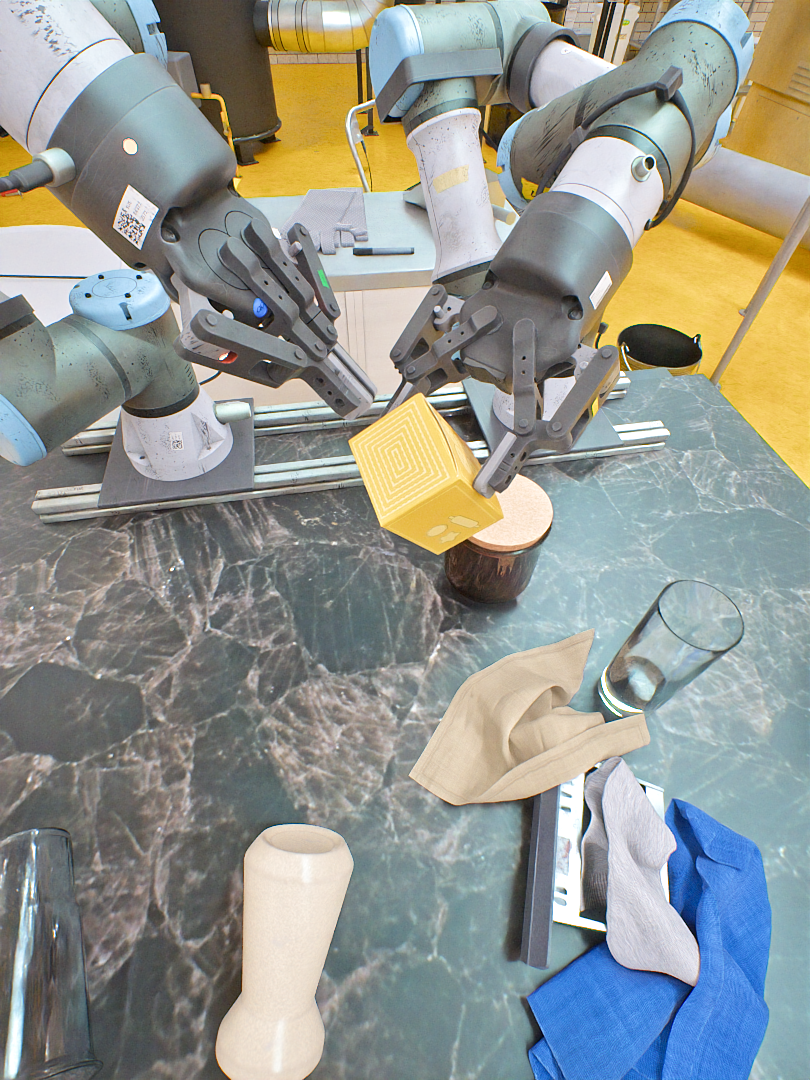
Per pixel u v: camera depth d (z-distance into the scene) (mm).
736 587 587
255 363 251
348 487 674
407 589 577
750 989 347
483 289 328
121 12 298
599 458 717
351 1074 341
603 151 287
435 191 502
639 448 719
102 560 594
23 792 442
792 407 2185
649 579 592
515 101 496
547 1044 343
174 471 614
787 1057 349
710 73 283
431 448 298
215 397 1249
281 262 266
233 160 237
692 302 2736
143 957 376
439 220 513
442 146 482
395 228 1218
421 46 442
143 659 520
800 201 2782
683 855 413
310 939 318
